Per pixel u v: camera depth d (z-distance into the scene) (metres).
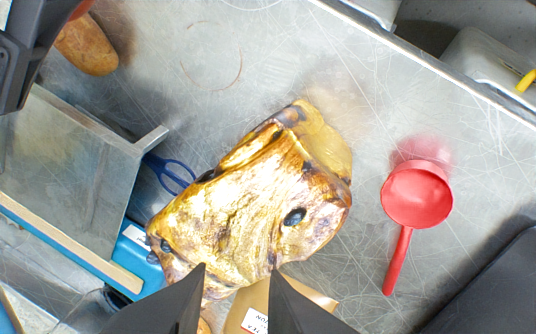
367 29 0.381
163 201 0.558
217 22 0.425
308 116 0.397
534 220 0.404
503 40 1.105
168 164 0.527
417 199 0.433
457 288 0.466
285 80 0.428
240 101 0.455
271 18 0.405
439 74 0.376
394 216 0.416
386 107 0.405
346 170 0.384
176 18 0.438
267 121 0.349
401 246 0.418
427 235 0.450
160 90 0.483
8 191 0.560
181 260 0.384
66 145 0.484
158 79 0.478
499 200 0.407
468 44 0.850
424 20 1.148
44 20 0.282
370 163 0.436
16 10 0.254
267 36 0.414
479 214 0.420
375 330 0.533
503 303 0.426
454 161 0.405
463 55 0.797
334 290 0.526
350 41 0.390
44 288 0.698
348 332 0.138
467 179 0.409
